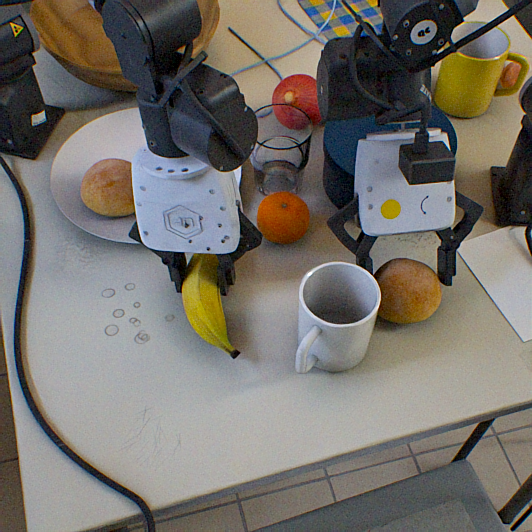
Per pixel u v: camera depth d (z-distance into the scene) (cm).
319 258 83.7
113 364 75.2
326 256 83.9
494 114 97.8
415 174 64.9
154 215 69.8
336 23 107.4
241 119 59.3
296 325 78.5
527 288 81.9
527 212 84.9
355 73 66.8
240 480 68.7
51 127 93.2
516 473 148.7
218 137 58.4
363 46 67.7
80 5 101.4
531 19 194.4
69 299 79.5
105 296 79.9
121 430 71.2
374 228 74.4
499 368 76.3
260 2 109.9
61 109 95.1
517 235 86.2
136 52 56.9
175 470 69.1
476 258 84.1
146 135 64.3
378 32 106.5
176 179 66.3
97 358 75.6
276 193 82.8
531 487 127.1
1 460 147.2
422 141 64.9
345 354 72.1
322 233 85.8
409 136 70.2
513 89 95.4
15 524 140.3
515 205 84.6
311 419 72.4
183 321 78.4
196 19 57.6
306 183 90.1
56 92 97.7
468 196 89.6
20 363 74.2
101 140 91.6
